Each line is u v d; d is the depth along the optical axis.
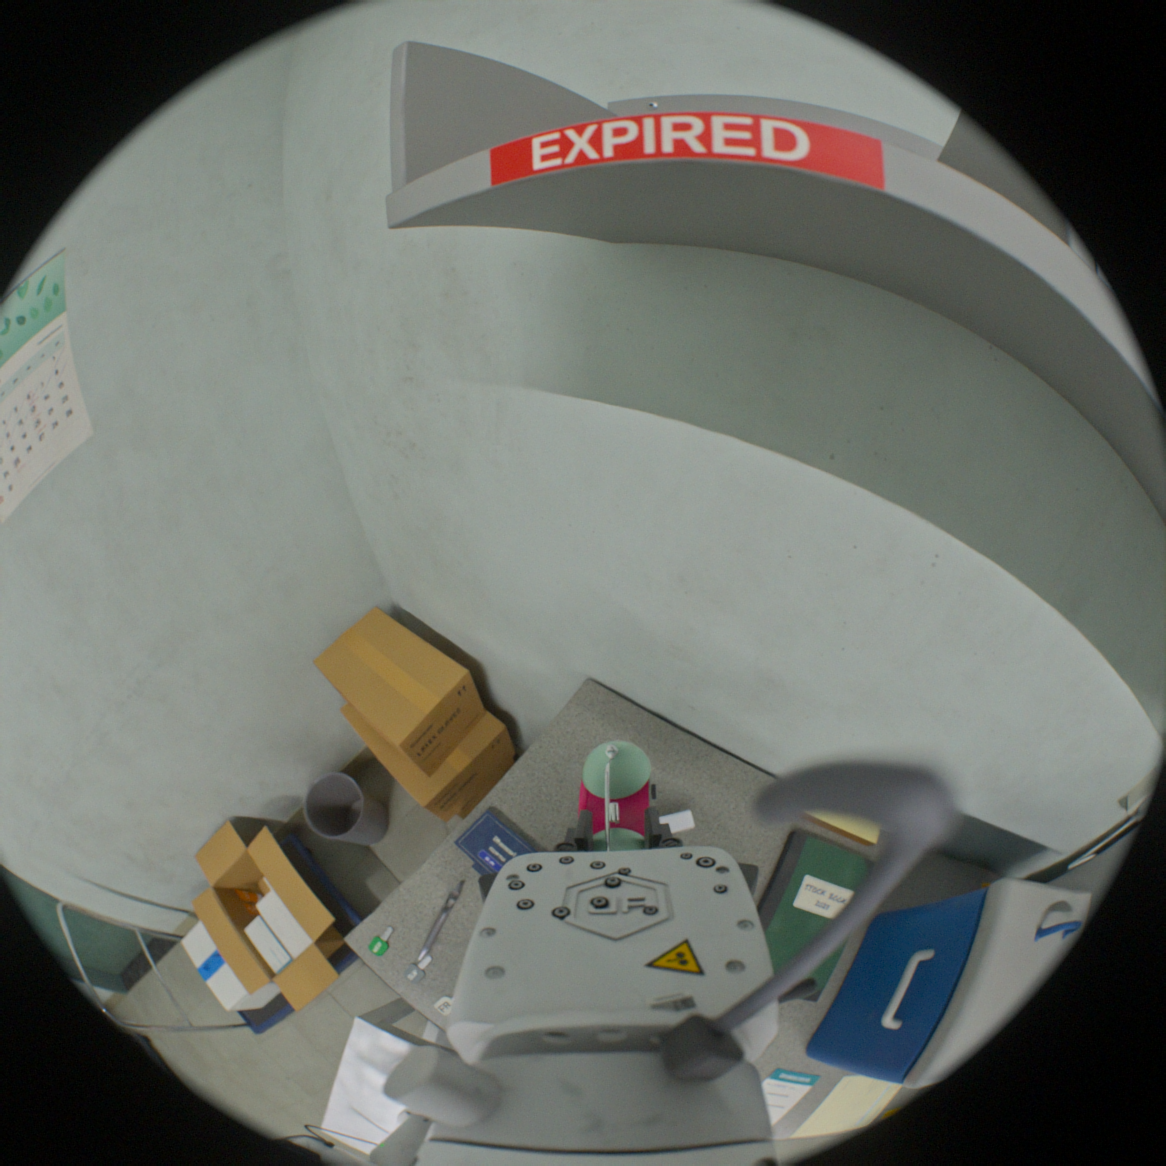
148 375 0.345
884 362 0.170
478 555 0.665
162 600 0.543
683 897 0.099
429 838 1.151
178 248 0.239
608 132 0.051
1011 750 0.199
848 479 0.241
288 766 1.010
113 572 0.415
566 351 0.328
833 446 0.235
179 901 0.578
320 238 0.381
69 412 0.213
